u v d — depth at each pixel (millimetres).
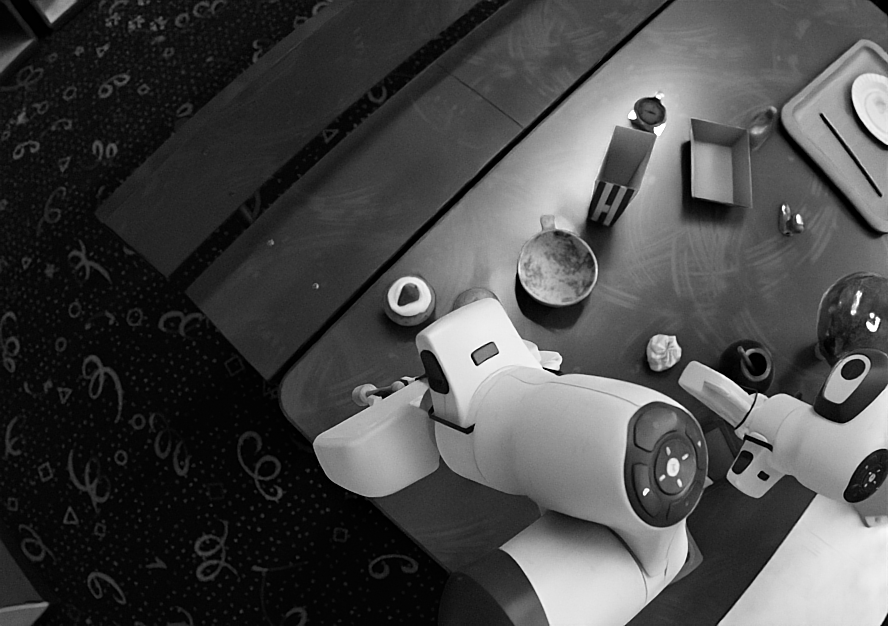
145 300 1834
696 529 948
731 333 1032
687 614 910
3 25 2076
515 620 356
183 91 2034
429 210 1409
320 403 1009
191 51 2082
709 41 1195
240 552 1639
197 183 1110
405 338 1036
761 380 930
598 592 379
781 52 1193
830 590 986
